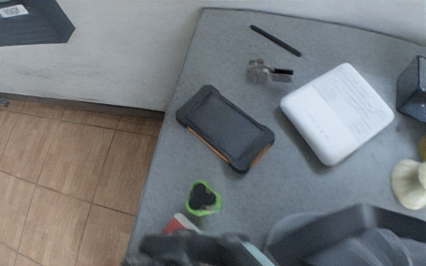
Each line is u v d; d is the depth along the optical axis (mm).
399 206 333
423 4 382
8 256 1099
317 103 376
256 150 373
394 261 183
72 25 693
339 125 359
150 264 164
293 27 474
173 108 433
